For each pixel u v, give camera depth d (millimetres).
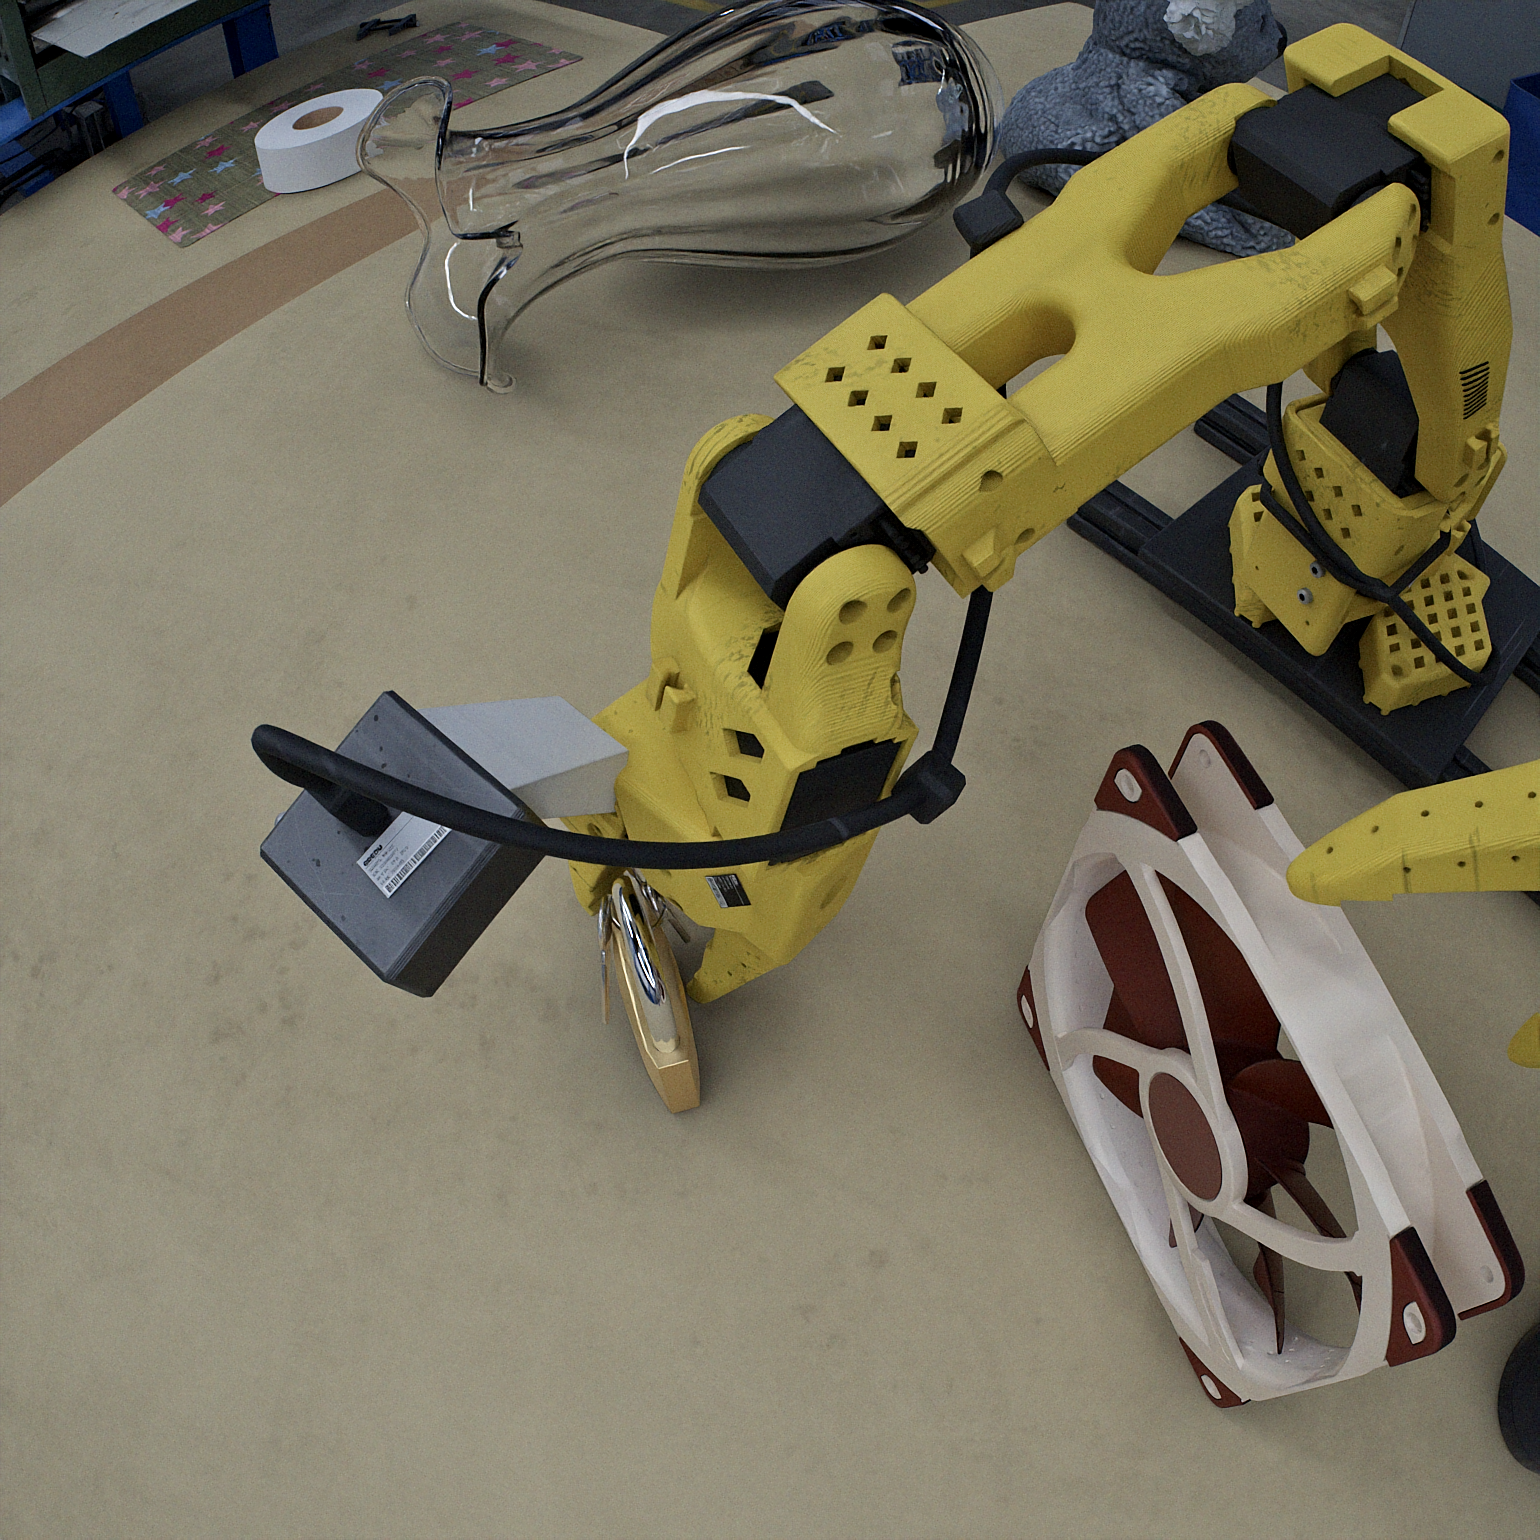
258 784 394
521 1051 357
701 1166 345
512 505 456
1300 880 208
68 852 378
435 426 478
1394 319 244
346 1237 328
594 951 373
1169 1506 306
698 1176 344
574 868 339
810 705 220
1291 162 191
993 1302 332
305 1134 341
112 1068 344
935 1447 312
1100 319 200
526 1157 343
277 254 856
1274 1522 303
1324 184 187
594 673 419
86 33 738
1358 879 199
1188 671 434
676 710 246
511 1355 317
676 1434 310
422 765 219
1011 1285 334
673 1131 349
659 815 265
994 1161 350
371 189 926
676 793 267
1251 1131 264
